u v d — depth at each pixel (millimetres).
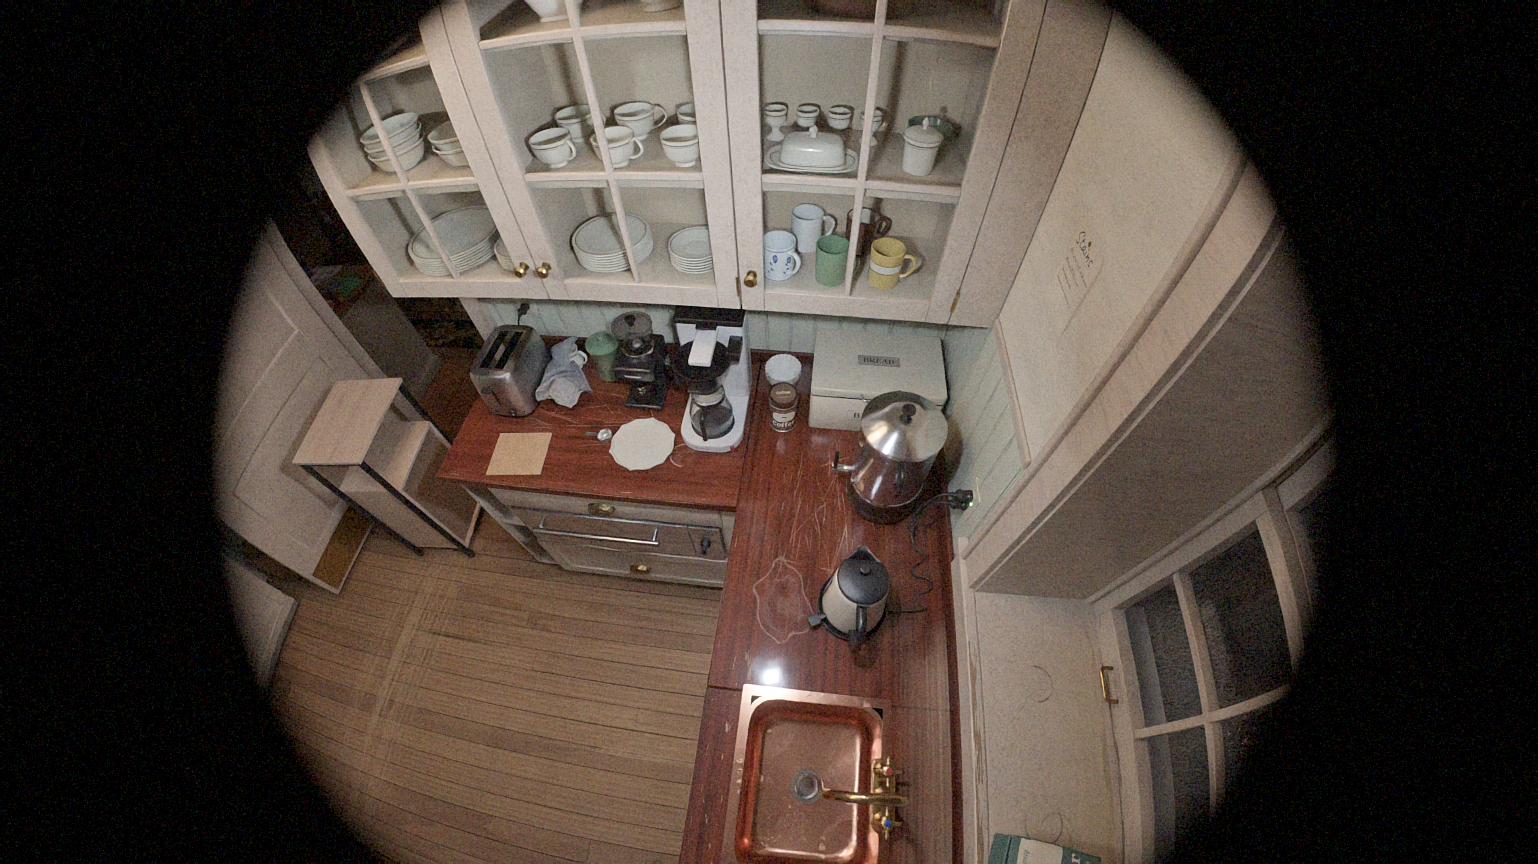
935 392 1423
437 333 3205
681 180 933
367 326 2433
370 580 2242
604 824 1720
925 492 1405
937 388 1431
